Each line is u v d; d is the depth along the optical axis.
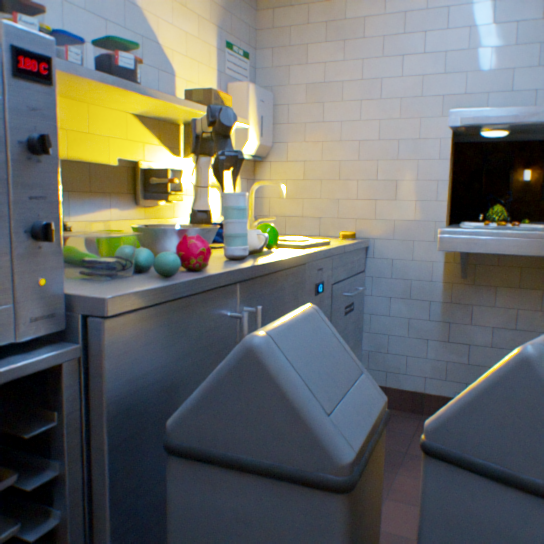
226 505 0.981
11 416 1.025
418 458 2.284
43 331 0.966
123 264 1.223
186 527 1.022
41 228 0.919
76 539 1.045
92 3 1.798
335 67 2.733
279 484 0.932
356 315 2.675
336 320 2.366
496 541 0.954
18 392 1.111
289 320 1.060
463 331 2.630
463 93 2.500
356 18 2.660
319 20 2.737
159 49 2.143
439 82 2.537
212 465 0.982
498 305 2.549
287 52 2.828
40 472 1.014
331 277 2.265
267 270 1.624
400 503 1.938
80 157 1.802
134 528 1.134
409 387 2.775
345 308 2.482
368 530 1.075
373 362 2.839
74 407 1.012
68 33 1.532
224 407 0.956
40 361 0.923
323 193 2.840
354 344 2.683
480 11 2.429
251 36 2.841
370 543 1.108
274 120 2.905
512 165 10.980
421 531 1.061
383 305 2.780
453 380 2.678
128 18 1.964
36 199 0.929
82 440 1.052
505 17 2.391
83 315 1.022
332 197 2.822
